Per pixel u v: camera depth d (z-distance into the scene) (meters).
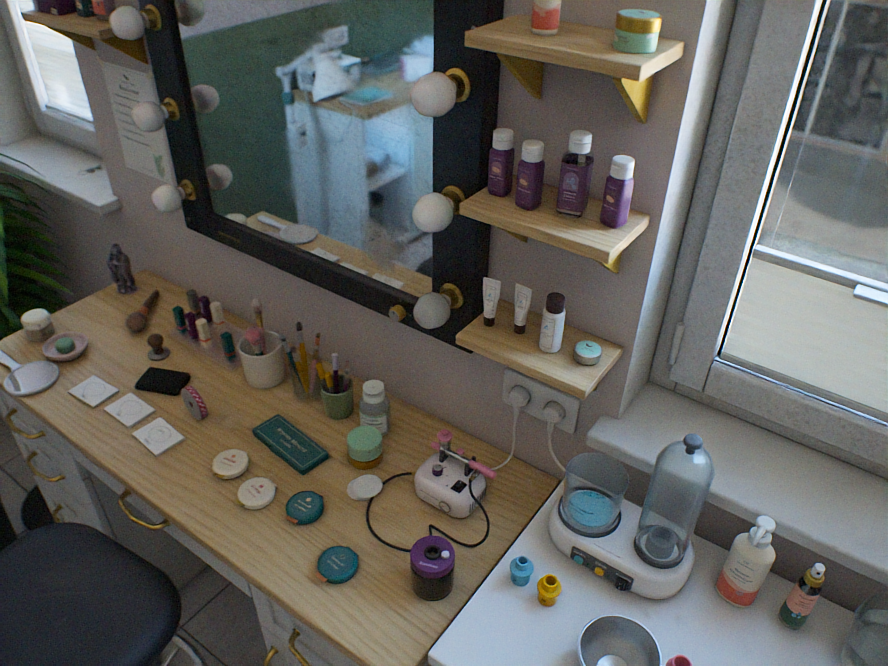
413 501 1.296
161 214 1.756
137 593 1.226
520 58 0.899
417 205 1.050
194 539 1.243
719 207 1.014
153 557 1.867
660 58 0.782
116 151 1.741
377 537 1.224
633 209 0.983
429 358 1.405
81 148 2.101
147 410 1.470
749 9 0.886
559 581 1.058
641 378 1.227
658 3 0.831
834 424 1.069
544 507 1.213
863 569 0.969
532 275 1.148
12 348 1.644
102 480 1.480
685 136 0.919
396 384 1.513
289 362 1.618
